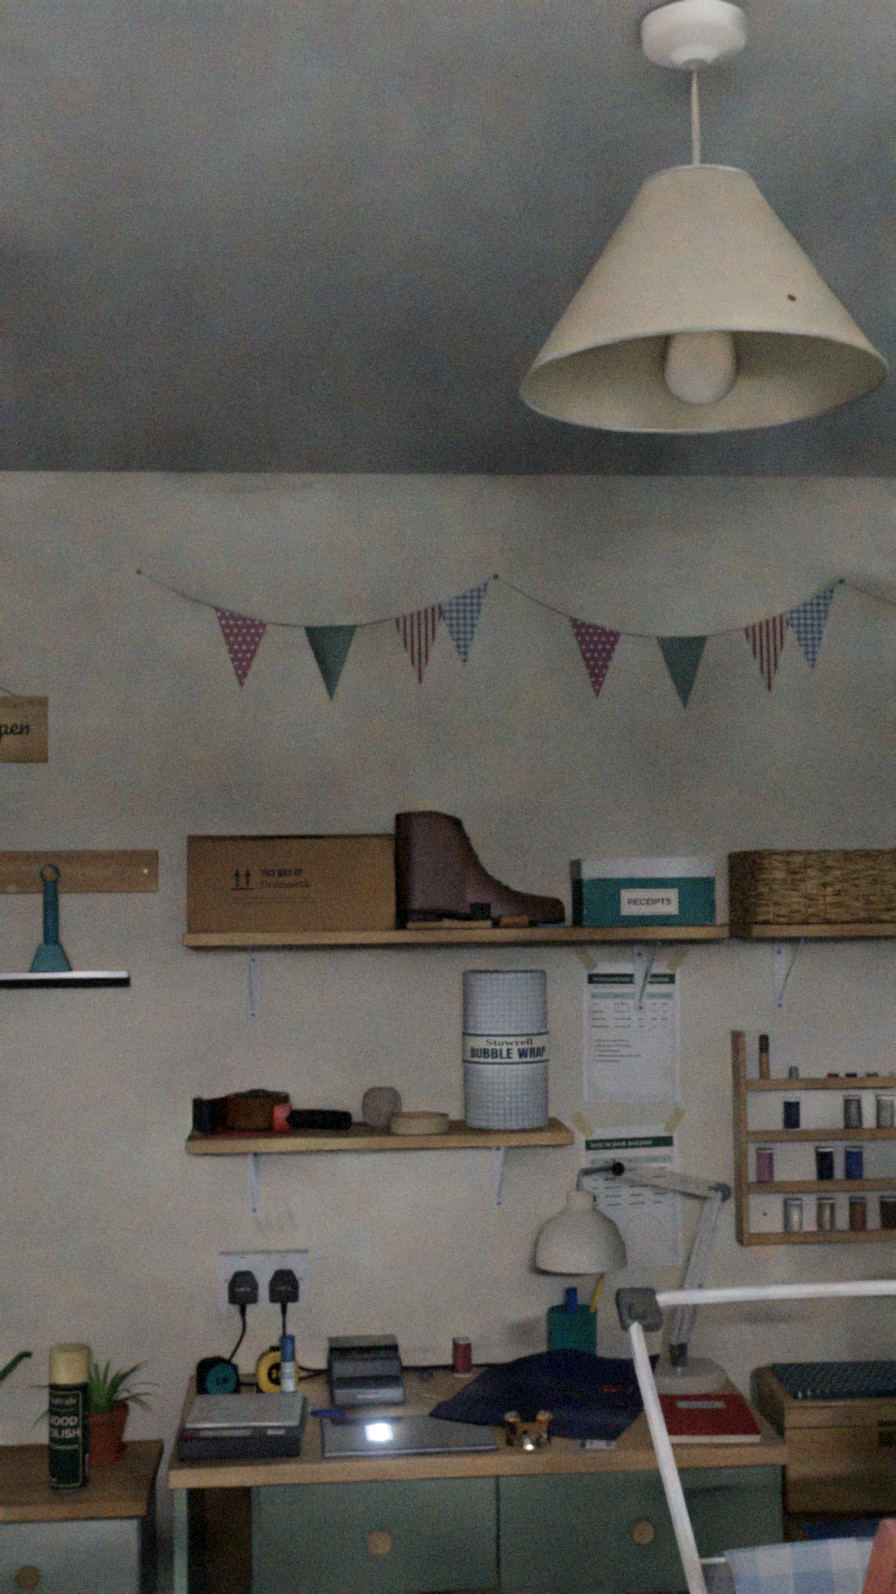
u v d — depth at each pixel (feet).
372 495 10.150
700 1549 8.310
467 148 5.791
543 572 10.206
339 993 9.975
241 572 10.064
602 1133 10.048
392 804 10.059
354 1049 9.964
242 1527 9.678
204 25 4.959
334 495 10.132
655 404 5.380
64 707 9.940
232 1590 9.654
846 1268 10.121
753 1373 10.044
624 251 4.741
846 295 7.251
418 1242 9.933
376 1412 8.961
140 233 6.486
